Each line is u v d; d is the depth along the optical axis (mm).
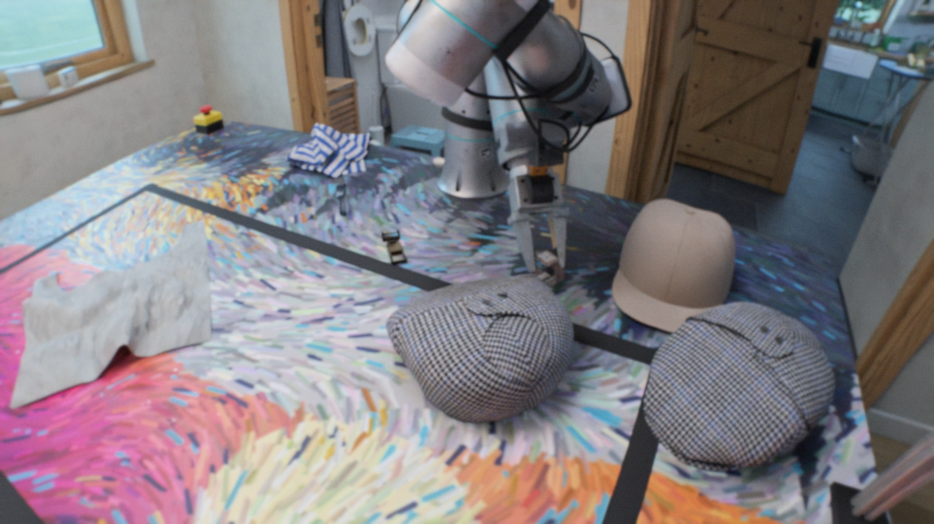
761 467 474
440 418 555
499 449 520
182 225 922
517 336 523
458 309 561
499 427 544
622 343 654
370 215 943
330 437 529
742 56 2541
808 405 438
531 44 540
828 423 512
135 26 1643
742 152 2836
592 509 454
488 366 505
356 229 900
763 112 2644
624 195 1396
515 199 760
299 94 1779
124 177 1148
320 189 1039
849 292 1772
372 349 647
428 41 483
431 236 880
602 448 516
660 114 1331
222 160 1199
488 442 527
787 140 2623
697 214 716
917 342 1092
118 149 1736
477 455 513
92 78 1555
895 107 3059
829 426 508
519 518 450
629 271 757
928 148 1319
